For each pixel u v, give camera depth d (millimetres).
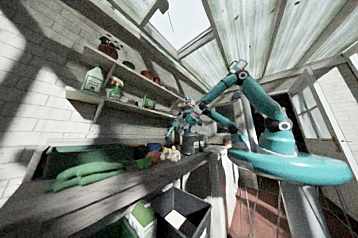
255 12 965
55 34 613
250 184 1939
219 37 1127
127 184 326
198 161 818
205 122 2511
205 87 2727
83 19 745
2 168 423
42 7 588
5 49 471
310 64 1808
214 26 1001
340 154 1002
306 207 504
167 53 1331
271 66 1877
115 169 388
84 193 257
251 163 501
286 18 1033
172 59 1567
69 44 659
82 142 610
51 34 600
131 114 934
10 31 490
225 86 541
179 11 983
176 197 1088
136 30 1087
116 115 825
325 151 1204
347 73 1528
